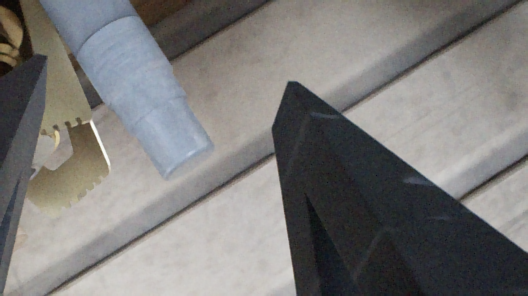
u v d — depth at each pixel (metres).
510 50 0.440
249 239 0.427
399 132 0.434
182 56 0.436
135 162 0.432
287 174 0.126
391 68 0.444
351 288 0.114
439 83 0.437
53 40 0.280
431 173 0.435
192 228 0.425
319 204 0.113
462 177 0.437
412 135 0.435
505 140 0.439
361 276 0.100
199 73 0.436
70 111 0.268
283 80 0.439
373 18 0.444
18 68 0.115
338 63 0.442
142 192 0.432
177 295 0.423
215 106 0.436
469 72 0.438
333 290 0.113
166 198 0.433
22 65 0.117
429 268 0.089
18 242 0.222
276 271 0.428
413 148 0.435
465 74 0.438
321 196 0.112
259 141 0.438
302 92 0.123
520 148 0.439
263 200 0.428
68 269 0.428
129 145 0.432
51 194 0.357
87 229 0.430
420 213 0.098
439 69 0.437
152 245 0.423
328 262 0.115
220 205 0.426
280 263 0.428
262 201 0.428
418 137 0.435
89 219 0.430
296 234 0.122
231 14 0.448
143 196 0.432
